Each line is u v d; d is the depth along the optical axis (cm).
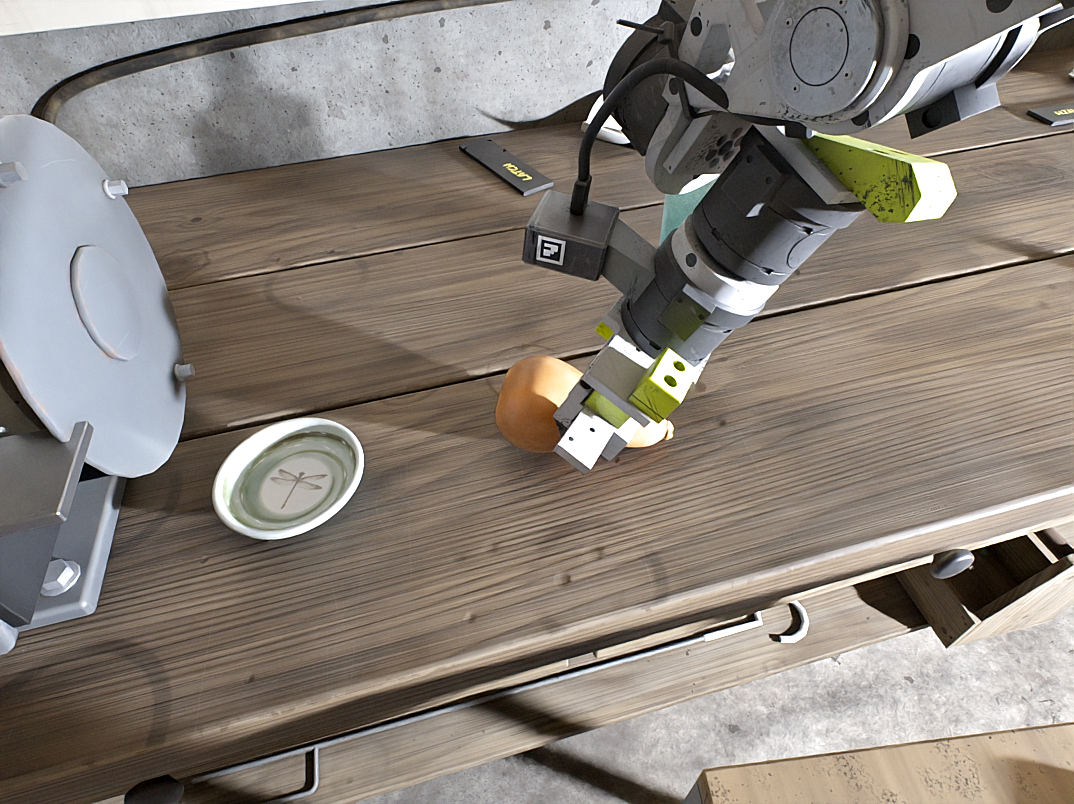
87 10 60.3
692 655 102.3
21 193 26.6
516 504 40.8
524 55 75.3
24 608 29.7
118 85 66.8
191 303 57.5
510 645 34.5
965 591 107.0
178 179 75.0
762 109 22.9
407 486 42.1
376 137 77.6
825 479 41.2
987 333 50.5
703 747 110.7
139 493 42.6
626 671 100.9
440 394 48.1
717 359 49.6
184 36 65.3
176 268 61.7
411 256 61.5
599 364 31.7
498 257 60.8
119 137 70.3
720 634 103.4
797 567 37.2
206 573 38.2
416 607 36.1
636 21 75.9
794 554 37.5
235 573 38.1
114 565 38.8
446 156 76.5
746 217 27.2
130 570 38.5
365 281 58.9
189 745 32.4
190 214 69.0
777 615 106.4
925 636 122.7
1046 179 67.2
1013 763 28.2
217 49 65.3
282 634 35.3
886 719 112.7
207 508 41.5
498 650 34.4
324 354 51.9
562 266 32.1
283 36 65.8
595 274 31.9
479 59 74.3
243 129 73.0
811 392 46.7
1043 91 83.2
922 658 119.8
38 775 30.9
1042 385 46.3
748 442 43.6
